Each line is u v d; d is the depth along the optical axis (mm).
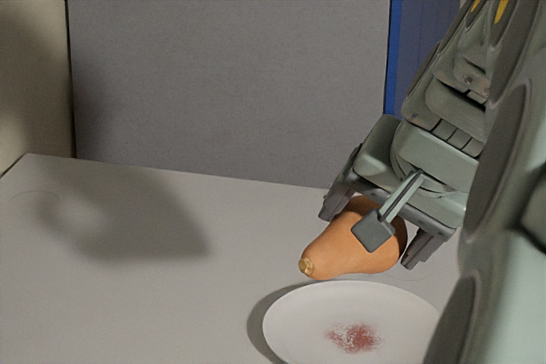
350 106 1785
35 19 1741
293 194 1629
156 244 1500
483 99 771
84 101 1889
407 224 1557
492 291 335
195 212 1578
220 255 1478
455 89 784
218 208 1589
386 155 927
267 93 1808
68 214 1568
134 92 1861
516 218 373
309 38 1755
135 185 1646
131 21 1811
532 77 403
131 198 1611
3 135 1682
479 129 806
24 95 1736
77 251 1481
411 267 1030
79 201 1601
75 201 1601
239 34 1778
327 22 1738
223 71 1810
